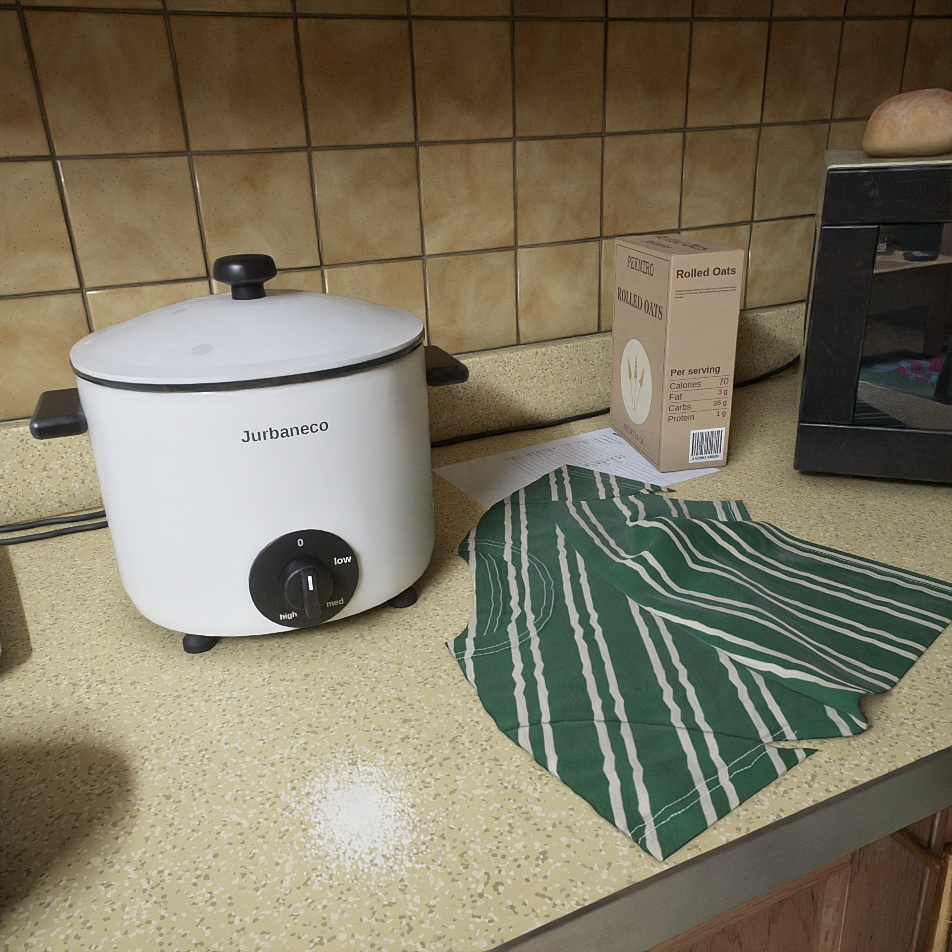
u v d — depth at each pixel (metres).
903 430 0.758
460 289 0.930
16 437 0.770
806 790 0.443
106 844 0.428
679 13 0.935
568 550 0.695
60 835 0.435
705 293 0.785
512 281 0.954
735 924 0.517
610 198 0.972
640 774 0.454
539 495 0.801
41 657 0.586
